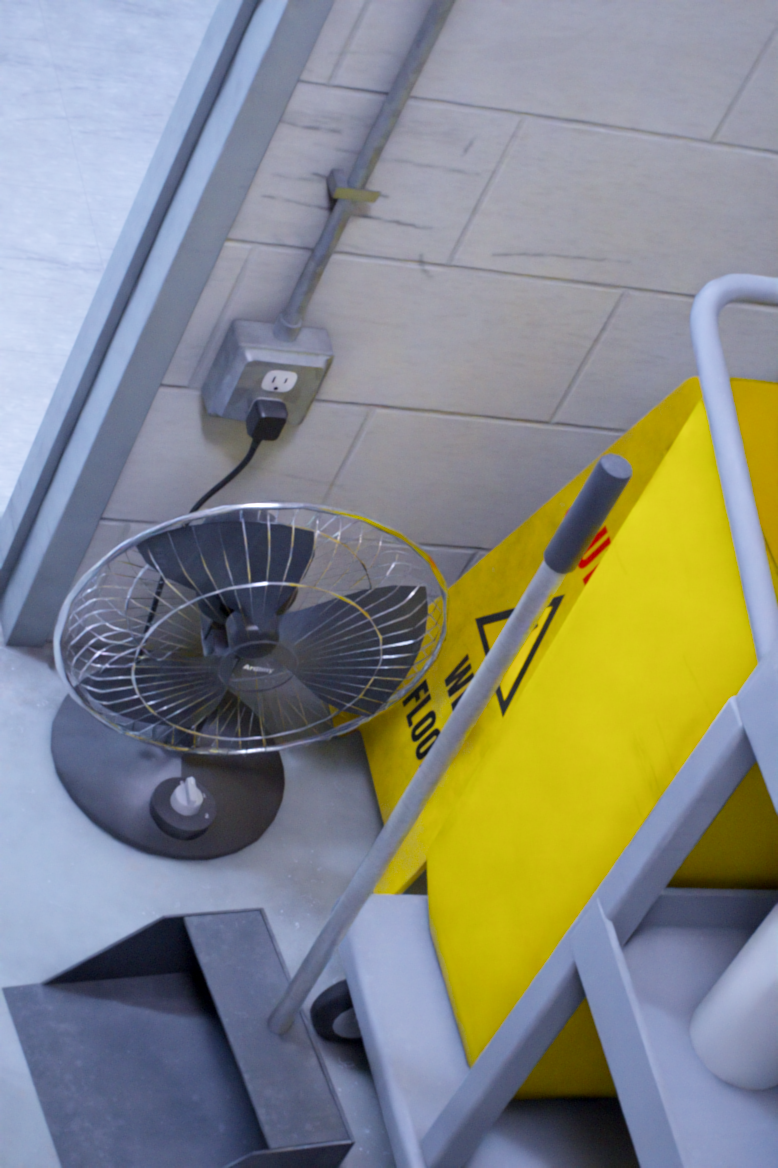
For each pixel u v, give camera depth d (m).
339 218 2.944
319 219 2.972
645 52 2.898
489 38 2.840
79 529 3.230
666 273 3.144
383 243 3.017
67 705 3.302
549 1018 2.708
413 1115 2.920
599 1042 2.868
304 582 3.397
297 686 3.472
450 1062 2.980
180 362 3.082
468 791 2.961
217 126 2.873
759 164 3.051
